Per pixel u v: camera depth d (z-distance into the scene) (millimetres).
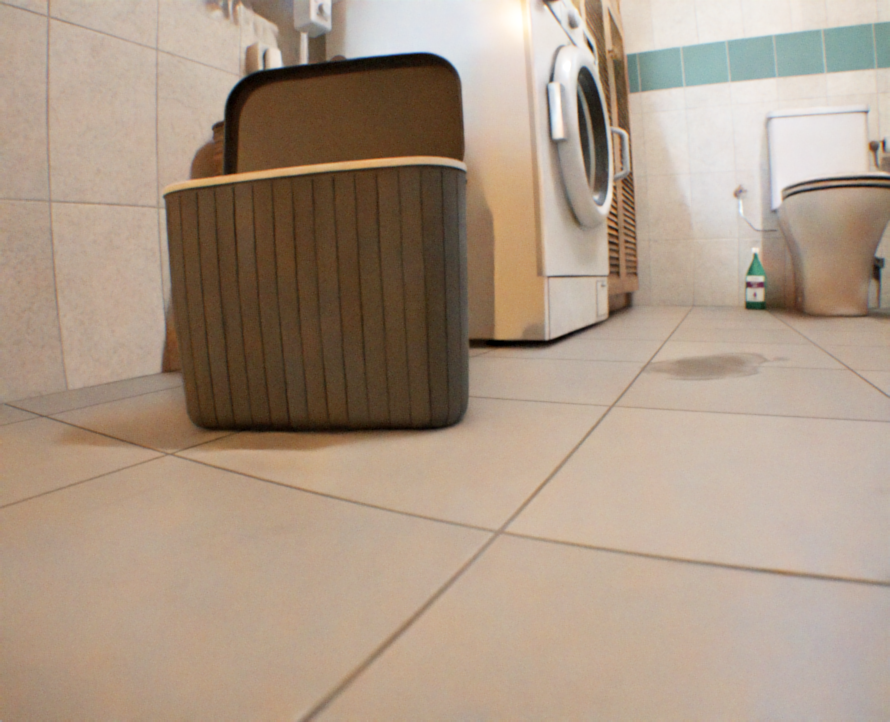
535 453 399
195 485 350
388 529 282
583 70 1116
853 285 1438
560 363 816
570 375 712
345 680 163
